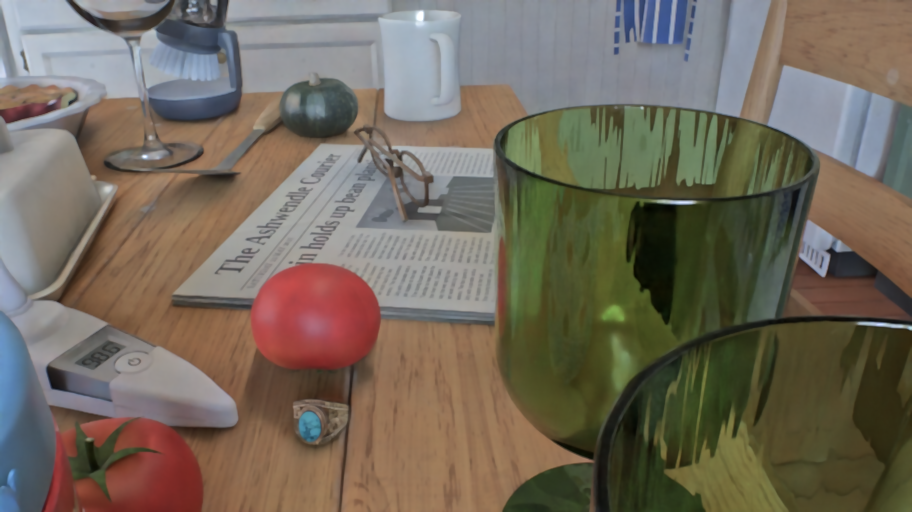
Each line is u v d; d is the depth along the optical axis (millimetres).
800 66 658
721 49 2478
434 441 291
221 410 293
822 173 625
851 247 594
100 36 1900
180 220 502
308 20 1942
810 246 2046
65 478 124
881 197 553
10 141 444
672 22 2274
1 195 378
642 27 2348
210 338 363
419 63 698
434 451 286
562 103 2523
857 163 1842
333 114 650
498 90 841
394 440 292
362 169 575
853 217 590
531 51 2436
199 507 228
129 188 562
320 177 560
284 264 423
